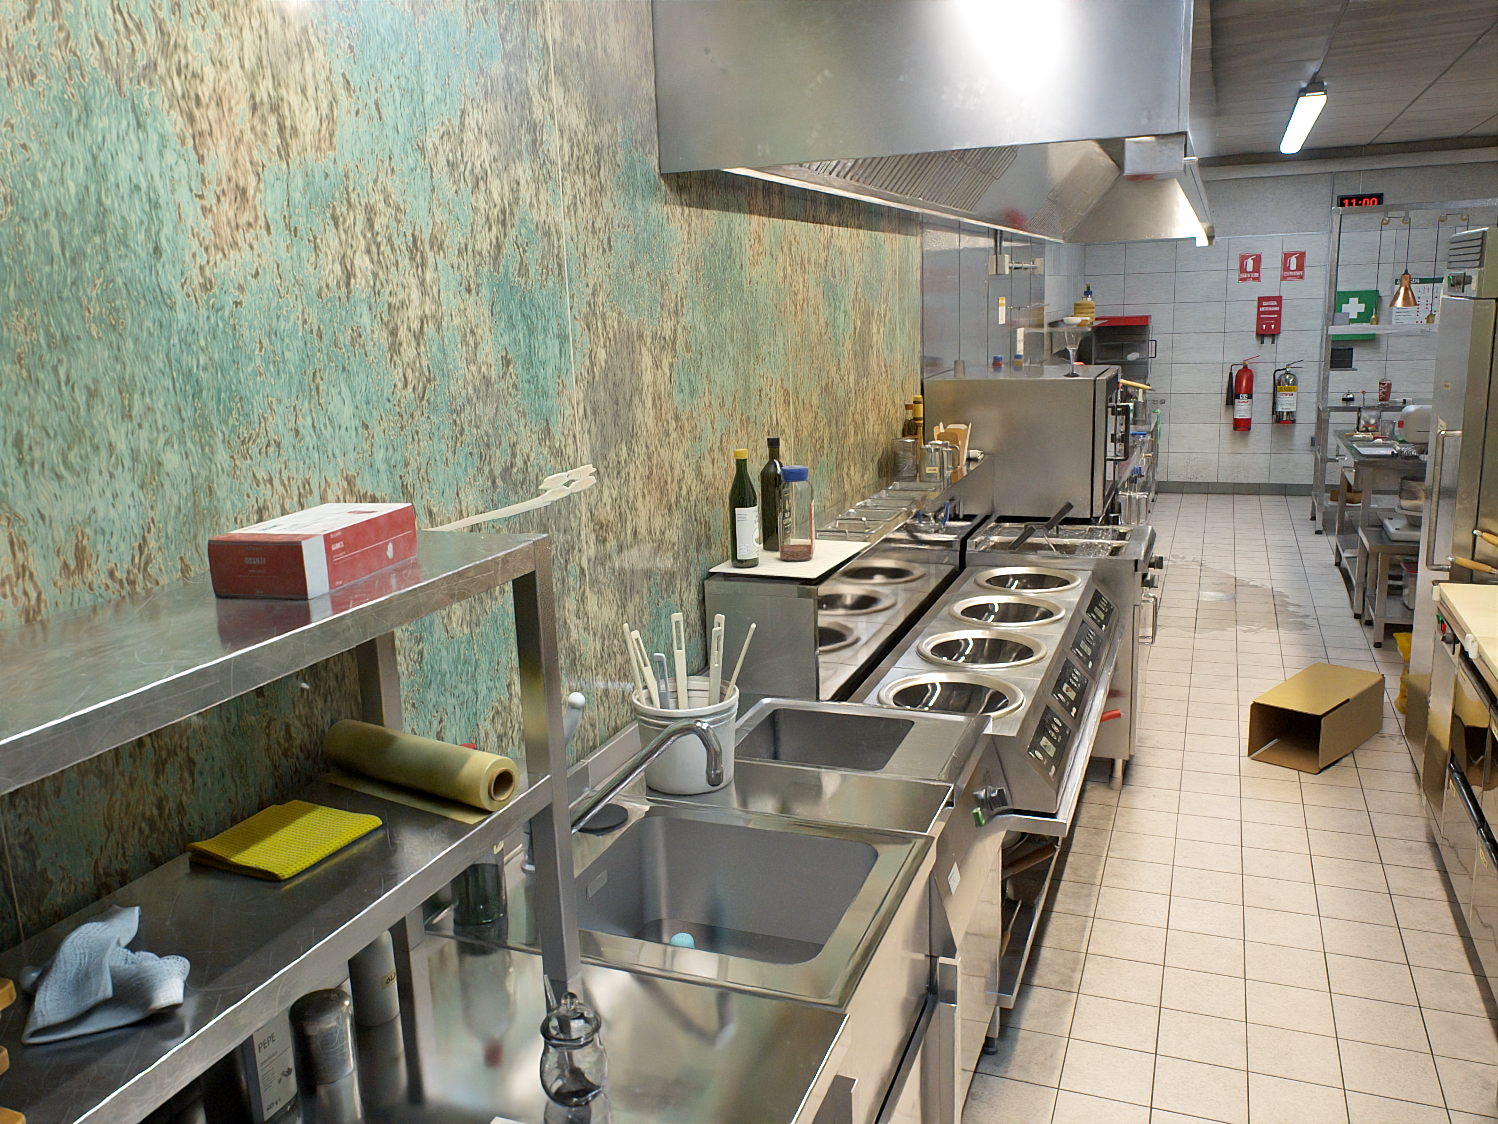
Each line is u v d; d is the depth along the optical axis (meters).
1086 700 3.221
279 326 1.548
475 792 1.469
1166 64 2.163
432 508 1.866
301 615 1.202
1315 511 8.894
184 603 1.271
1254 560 7.726
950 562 4.122
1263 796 4.215
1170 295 9.959
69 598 1.282
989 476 4.751
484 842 1.464
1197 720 4.963
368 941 1.267
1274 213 9.558
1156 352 10.092
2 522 1.208
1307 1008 2.990
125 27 1.317
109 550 1.325
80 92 1.269
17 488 1.221
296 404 1.582
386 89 1.723
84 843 1.313
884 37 2.330
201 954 1.186
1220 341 9.895
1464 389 3.585
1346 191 9.347
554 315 2.180
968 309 5.678
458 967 1.720
